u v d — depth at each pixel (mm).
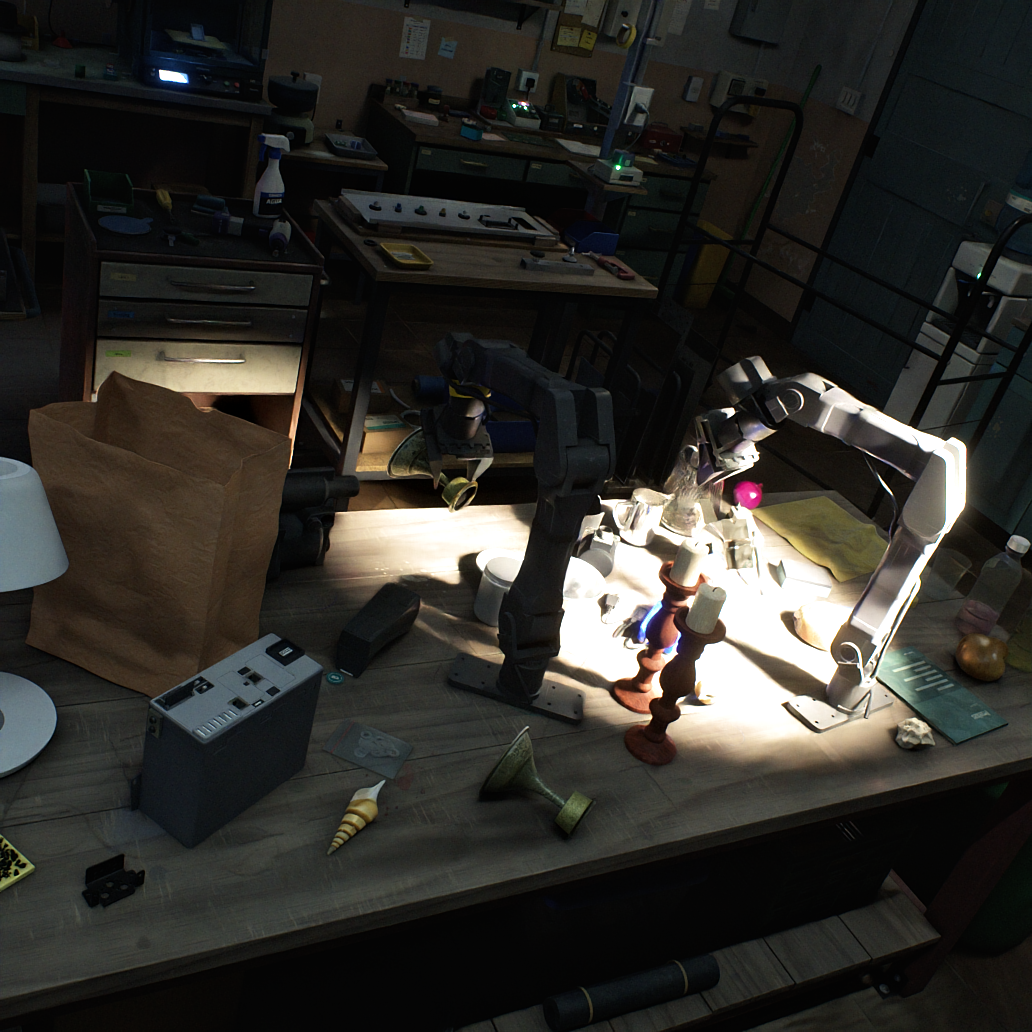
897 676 1877
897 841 2145
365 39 4663
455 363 1601
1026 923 2351
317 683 1306
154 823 1258
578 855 1370
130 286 2629
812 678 1824
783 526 2268
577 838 1394
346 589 1727
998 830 2048
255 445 1387
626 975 1856
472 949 1881
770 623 1939
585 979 1886
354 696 1521
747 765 1595
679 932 2019
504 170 4661
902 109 5086
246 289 2716
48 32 4145
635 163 4917
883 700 1798
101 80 3781
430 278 2900
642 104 3362
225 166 4705
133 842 1230
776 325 5841
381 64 4750
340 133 4763
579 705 1602
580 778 1489
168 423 1419
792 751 1647
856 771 1643
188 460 1429
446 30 4790
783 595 2032
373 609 1591
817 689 1800
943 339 4417
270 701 1235
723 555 1928
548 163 4733
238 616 1451
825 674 1843
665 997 1857
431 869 1297
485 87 4886
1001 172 4651
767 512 2304
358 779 1391
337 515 1903
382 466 3195
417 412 3515
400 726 1492
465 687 1584
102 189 2840
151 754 1218
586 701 1632
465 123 4734
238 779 1255
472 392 1597
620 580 1942
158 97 3852
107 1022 1481
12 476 1135
